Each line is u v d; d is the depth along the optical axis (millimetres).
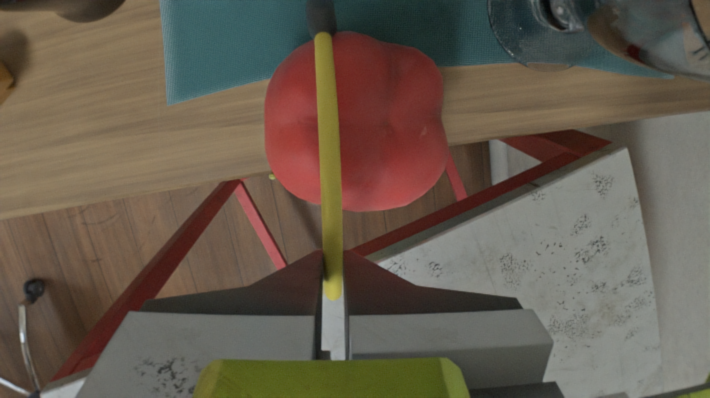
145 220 1182
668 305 511
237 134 236
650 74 235
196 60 223
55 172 236
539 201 264
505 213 265
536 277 279
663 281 520
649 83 237
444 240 268
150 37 219
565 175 261
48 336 1278
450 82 233
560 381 305
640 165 547
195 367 70
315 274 116
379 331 80
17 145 231
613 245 275
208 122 234
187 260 1220
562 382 306
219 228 1198
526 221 267
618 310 290
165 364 70
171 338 76
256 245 1216
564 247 274
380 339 78
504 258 273
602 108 240
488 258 273
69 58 219
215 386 51
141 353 72
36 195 240
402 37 225
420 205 1204
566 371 303
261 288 103
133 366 68
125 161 237
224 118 233
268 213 1192
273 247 1002
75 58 220
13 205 241
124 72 224
